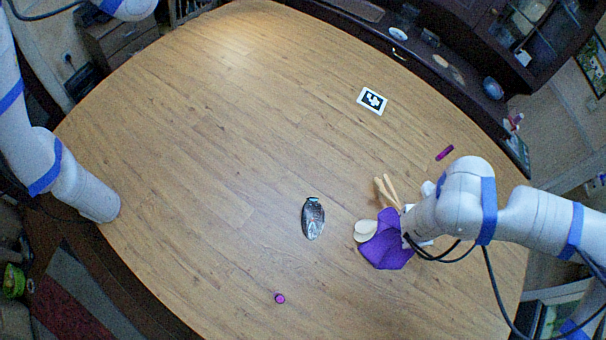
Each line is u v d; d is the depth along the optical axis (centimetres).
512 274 59.5
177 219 50.8
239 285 47.7
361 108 74.6
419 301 52.0
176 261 47.0
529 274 145.0
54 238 94.6
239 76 71.8
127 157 54.2
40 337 57.7
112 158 53.1
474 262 59.1
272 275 49.9
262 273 49.7
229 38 80.0
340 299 49.9
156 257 46.2
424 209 31.6
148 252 46.2
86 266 96.0
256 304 46.6
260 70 74.3
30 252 81.2
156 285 43.6
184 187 54.2
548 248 14.1
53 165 23.1
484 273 58.0
